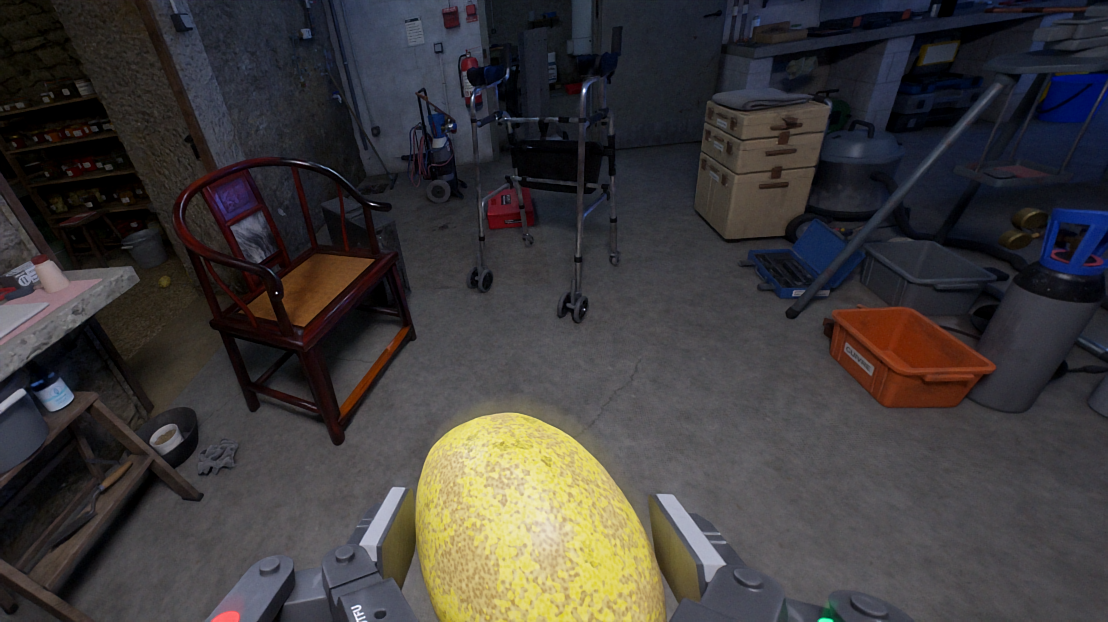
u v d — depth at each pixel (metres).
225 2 2.517
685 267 2.141
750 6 3.344
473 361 1.810
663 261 2.221
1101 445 1.123
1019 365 1.173
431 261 2.659
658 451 1.318
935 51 3.044
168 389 1.996
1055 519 1.004
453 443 0.155
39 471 1.241
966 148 2.756
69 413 1.210
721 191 2.228
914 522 1.046
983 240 1.929
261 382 1.788
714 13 3.238
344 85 4.191
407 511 0.143
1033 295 1.108
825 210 2.247
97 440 1.596
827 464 1.199
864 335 1.485
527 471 0.134
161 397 1.953
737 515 1.126
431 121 3.277
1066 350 1.121
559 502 0.126
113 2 1.964
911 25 2.809
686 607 0.080
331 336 2.144
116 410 1.675
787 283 1.865
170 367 2.147
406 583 1.120
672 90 3.601
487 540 0.124
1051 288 1.081
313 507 1.352
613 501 0.134
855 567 0.989
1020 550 0.965
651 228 2.547
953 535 1.010
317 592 0.105
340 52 4.050
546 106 4.169
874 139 2.070
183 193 1.426
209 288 1.490
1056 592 0.896
